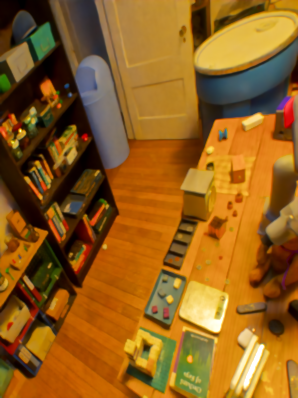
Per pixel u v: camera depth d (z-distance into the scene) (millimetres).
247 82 1469
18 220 1905
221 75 1523
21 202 1944
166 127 3014
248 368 742
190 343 905
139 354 939
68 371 1919
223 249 1110
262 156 1319
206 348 873
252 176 1272
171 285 1115
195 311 989
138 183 2869
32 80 1978
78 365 1913
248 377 705
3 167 1750
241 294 969
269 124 1432
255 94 1497
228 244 1114
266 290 906
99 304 2151
